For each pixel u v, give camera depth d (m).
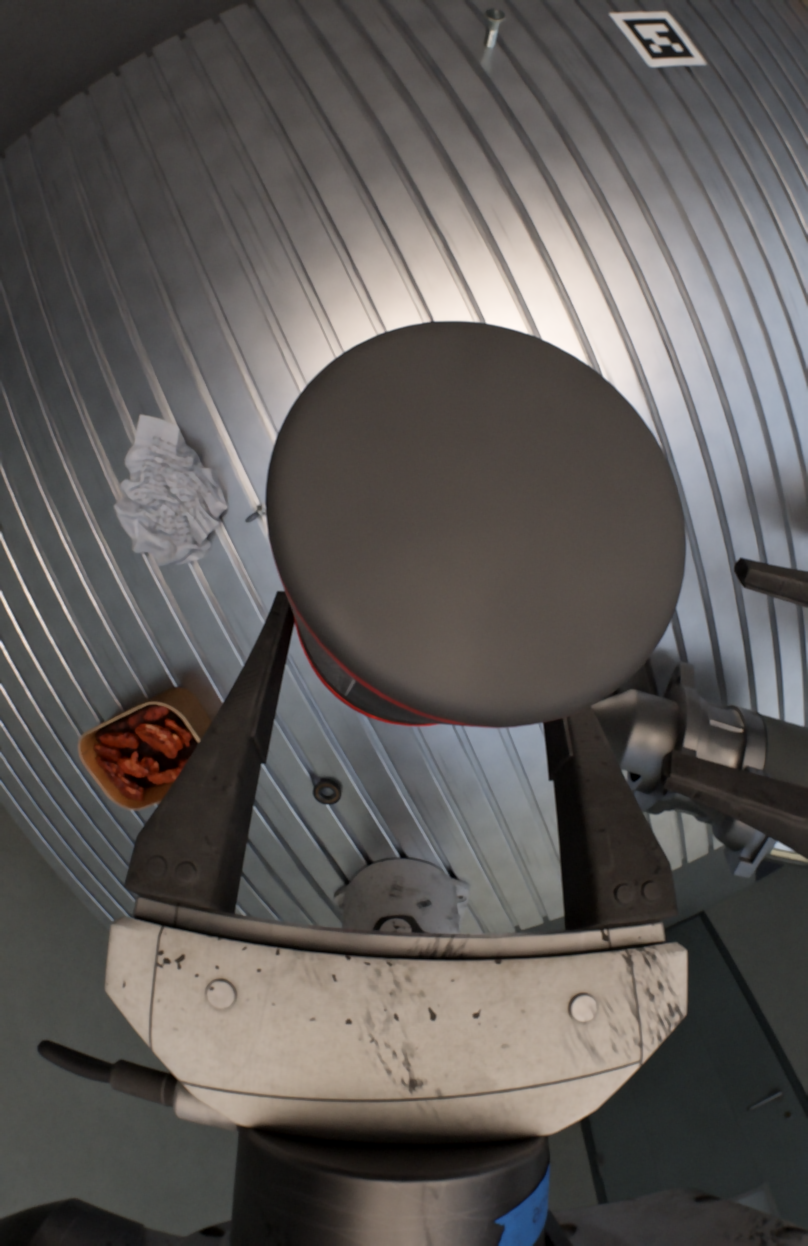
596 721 0.118
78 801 0.588
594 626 0.070
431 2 0.308
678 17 0.289
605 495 0.076
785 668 0.512
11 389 0.436
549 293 0.411
